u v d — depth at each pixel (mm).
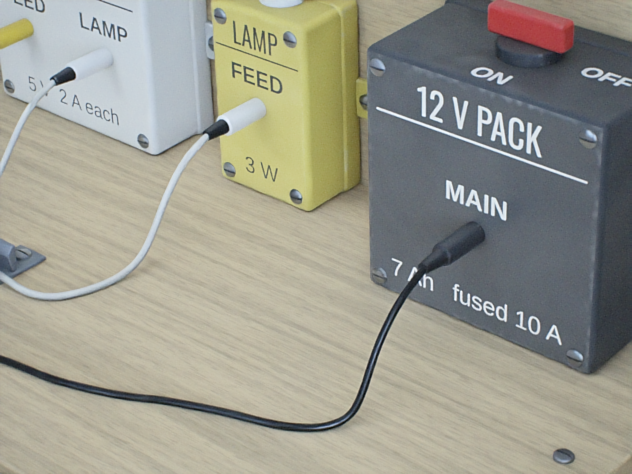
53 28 920
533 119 695
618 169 691
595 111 683
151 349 763
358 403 710
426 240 765
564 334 734
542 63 716
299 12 819
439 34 747
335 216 855
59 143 927
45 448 706
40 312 790
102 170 901
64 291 805
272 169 859
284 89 829
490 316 758
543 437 703
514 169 713
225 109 864
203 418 720
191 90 913
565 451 691
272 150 853
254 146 861
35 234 848
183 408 726
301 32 807
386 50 736
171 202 871
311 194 852
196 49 904
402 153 752
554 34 709
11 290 807
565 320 730
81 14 899
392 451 698
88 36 903
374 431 709
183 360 755
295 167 847
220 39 844
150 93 891
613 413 715
